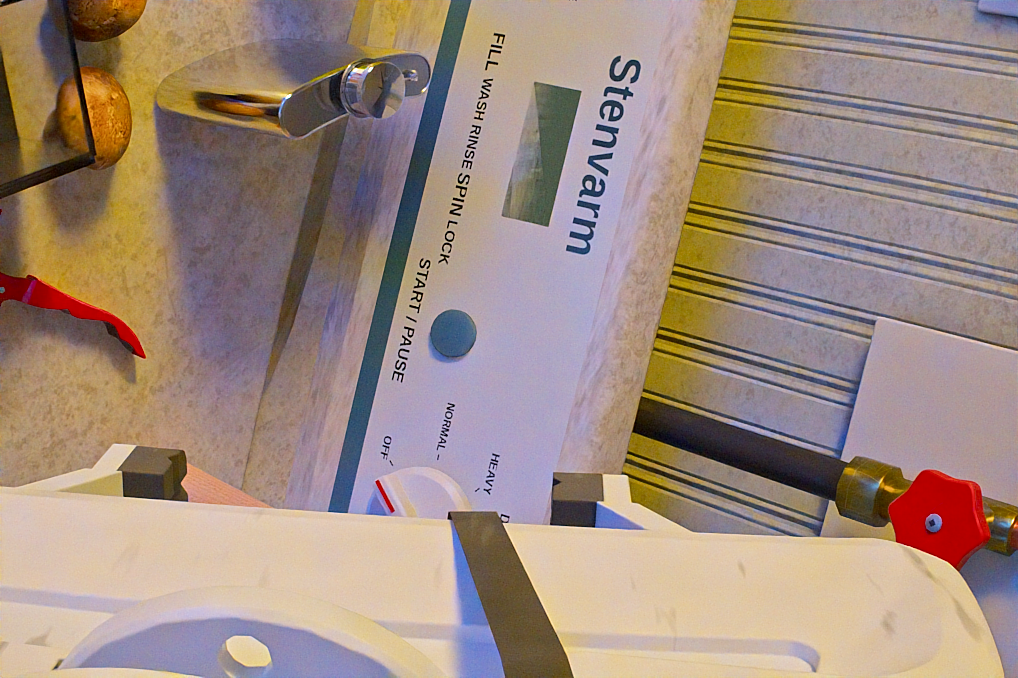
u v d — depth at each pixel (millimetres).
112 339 682
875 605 194
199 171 698
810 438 799
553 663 153
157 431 715
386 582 196
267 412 775
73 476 248
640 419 797
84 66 618
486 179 748
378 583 196
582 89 730
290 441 792
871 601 195
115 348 685
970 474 710
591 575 201
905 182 774
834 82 811
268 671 158
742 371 834
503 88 746
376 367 769
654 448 871
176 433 724
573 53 732
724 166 858
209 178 703
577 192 730
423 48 765
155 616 157
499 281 744
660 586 199
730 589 199
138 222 678
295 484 794
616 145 723
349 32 749
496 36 748
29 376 651
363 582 196
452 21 757
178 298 706
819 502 790
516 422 740
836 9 815
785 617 191
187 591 162
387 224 770
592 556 208
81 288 662
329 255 783
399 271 765
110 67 645
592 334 727
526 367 738
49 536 202
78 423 678
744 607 193
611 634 185
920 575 200
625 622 188
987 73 745
